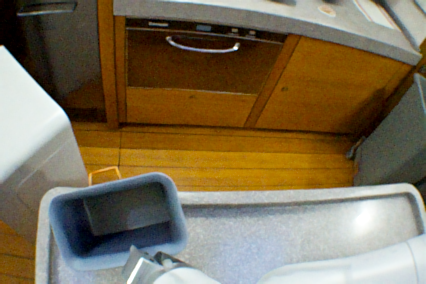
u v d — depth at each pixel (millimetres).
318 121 1938
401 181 1422
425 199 1463
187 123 1846
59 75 1385
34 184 840
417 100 1310
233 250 660
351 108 1835
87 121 1810
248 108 1766
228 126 1999
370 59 1449
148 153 1786
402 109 1458
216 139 1933
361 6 1541
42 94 829
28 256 1302
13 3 968
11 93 807
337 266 201
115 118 1720
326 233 723
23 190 801
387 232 754
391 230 760
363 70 1525
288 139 2048
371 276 176
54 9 1052
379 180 1509
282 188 1835
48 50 1235
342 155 2073
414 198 814
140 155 1769
